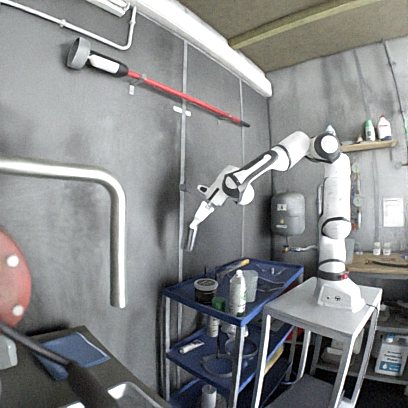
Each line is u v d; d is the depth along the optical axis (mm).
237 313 751
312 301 786
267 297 873
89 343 562
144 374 869
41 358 433
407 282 1141
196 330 1170
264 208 1921
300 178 1889
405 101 1339
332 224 747
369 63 1551
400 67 1368
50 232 712
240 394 912
